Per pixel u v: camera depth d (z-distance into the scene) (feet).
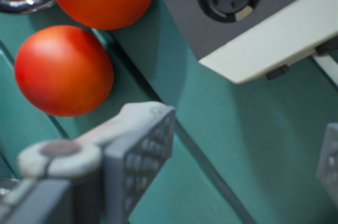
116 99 0.657
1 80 0.832
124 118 0.212
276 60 0.301
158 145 0.220
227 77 0.329
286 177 0.521
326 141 0.234
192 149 0.618
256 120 0.523
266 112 0.512
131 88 0.632
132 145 0.170
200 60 0.339
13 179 0.919
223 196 0.594
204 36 0.331
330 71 2.507
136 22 0.590
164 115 0.235
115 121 0.210
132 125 0.196
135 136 0.183
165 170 0.639
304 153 0.498
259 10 0.298
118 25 0.513
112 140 0.175
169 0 0.340
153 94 0.644
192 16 0.332
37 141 0.819
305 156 0.498
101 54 0.568
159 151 0.223
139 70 0.615
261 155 0.533
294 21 0.286
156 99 0.640
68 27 0.559
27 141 0.839
